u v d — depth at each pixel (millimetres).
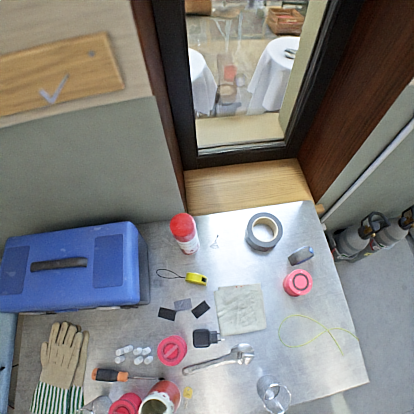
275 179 885
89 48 237
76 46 231
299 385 516
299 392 508
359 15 437
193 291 642
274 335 580
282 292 636
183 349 516
